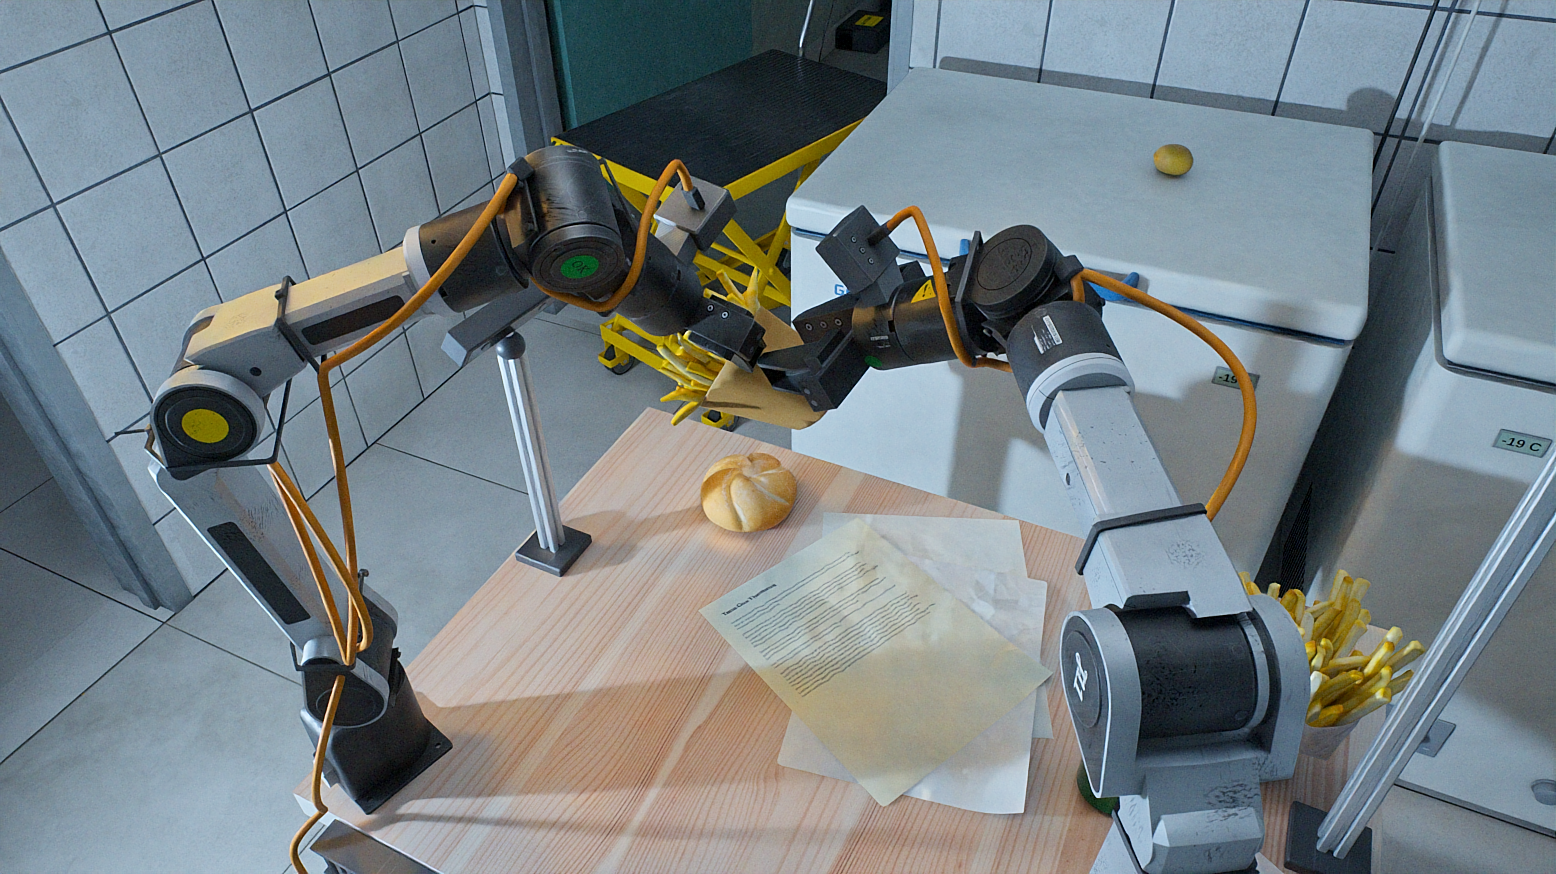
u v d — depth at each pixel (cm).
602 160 65.4
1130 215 143.6
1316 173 152.5
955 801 87.2
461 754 91.7
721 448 123.7
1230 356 57.1
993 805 86.4
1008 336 61.2
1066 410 54.5
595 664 99.1
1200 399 140.4
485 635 102.1
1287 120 167.5
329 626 78.5
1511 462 127.3
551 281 63.1
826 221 148.9
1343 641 84.3
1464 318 122.5
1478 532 134.5
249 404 62.7
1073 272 58.5
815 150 215.6
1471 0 155.3
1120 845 49.4
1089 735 47.1
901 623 102.1
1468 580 139.2
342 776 85.8
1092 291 61.6
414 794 88.7
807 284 157.6
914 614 103.0
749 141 215.5
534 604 105.1
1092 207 145.7
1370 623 150.0
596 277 64.1
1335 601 85.6
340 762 84.5
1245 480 144.9
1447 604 142.7
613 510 115.7
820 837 85.0
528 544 110.1
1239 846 45.5
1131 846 48.0
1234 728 46.2
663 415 128.8
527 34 240.9
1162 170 151.7
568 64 256.1
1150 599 46.3
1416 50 157.1
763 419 87.3
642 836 85.3
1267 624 45.6
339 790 89.1
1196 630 45.7
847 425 171.2
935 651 99.3
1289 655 44.9
